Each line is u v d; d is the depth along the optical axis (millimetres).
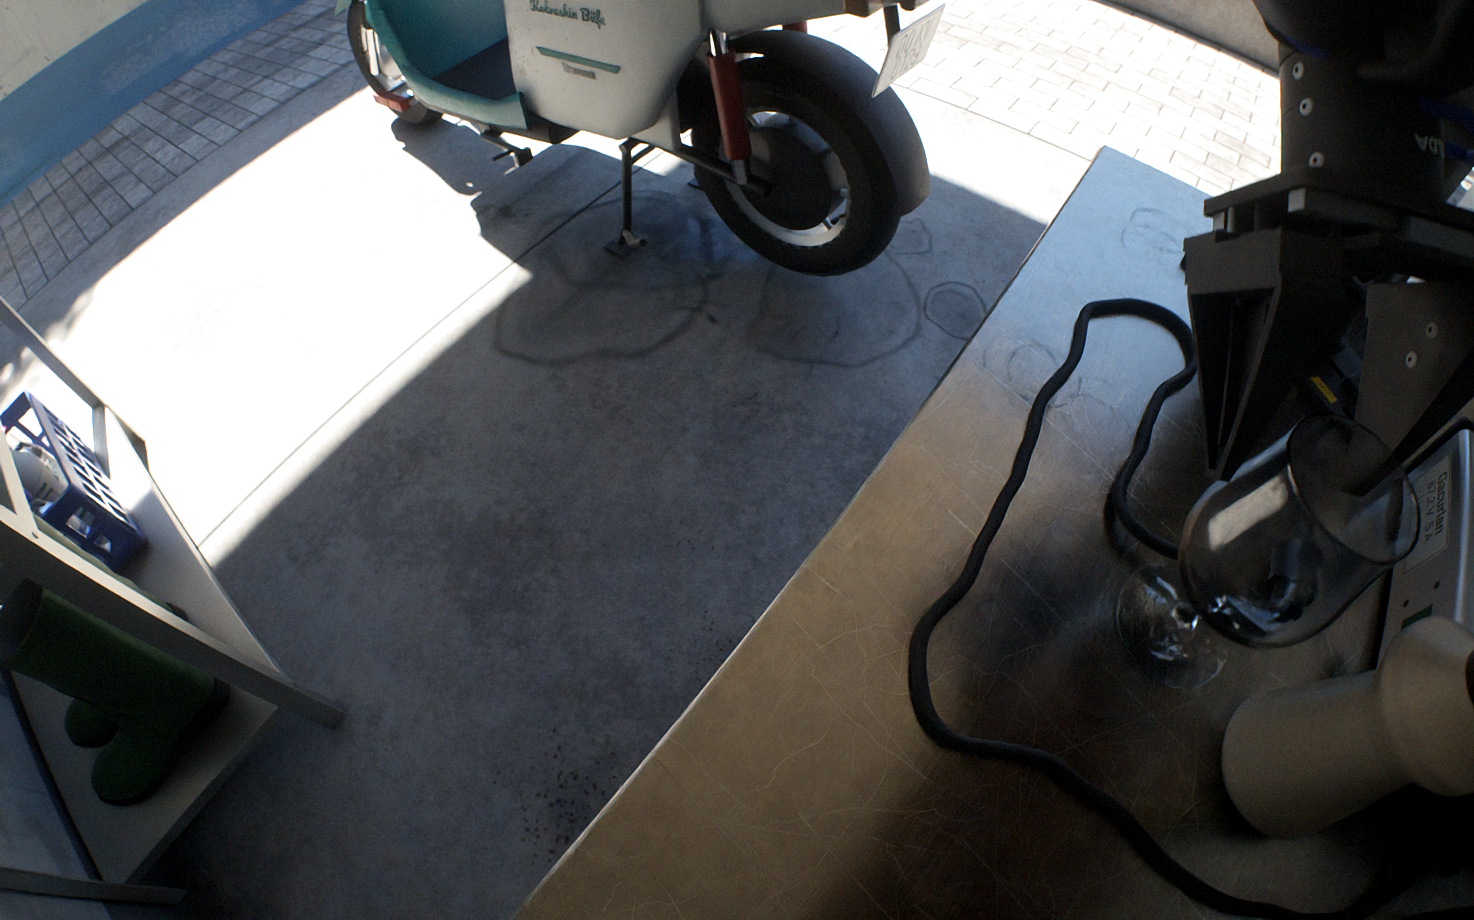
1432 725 156
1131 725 287
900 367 1321
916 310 1399
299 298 1557
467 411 1325
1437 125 145
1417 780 159
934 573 335
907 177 1060
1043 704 297
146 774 789
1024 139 1742
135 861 752
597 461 1246
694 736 301
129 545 1003
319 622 1106
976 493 357
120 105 2455
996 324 418
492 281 1520
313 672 1059
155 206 1923
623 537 1164
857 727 299
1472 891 210
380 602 1122
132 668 709
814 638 322
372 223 1691
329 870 890
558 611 1101
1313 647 294
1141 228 467
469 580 1137
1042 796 275
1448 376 167
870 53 2033
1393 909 218
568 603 1107
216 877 875
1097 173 505
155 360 1497
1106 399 384
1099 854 259
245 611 1122
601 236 1576
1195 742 278
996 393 390
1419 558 280
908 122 1043
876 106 1005
